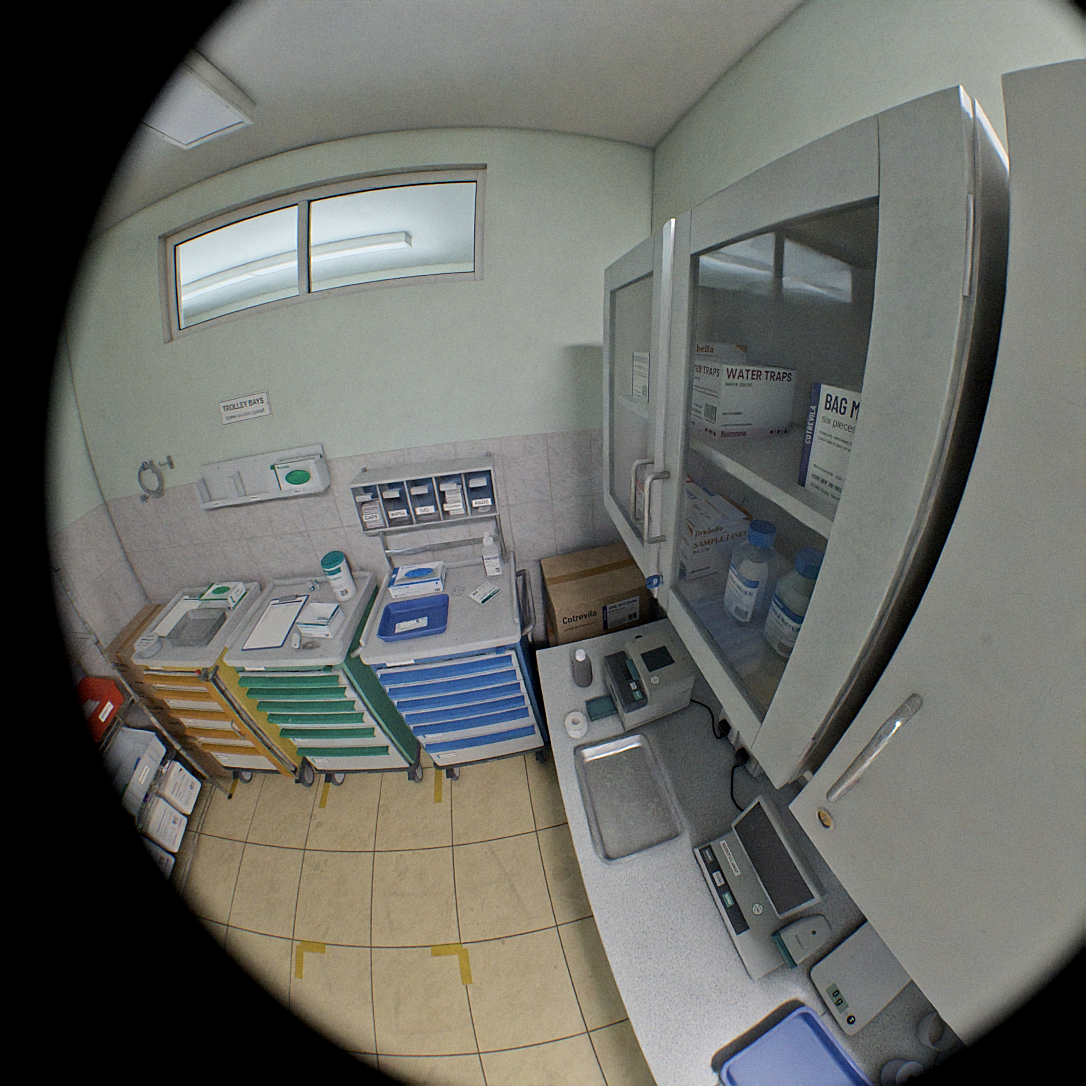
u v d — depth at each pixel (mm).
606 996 508
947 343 140
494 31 434
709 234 339
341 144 640
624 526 798
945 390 147
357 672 909
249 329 710
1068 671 81
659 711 864
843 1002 198
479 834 1019
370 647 884
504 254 1075
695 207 355
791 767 287
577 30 479
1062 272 74
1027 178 73
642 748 795
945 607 153
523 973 540
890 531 191
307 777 892
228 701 614
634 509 595
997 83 161
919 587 227
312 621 897
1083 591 79
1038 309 90
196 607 695
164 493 621
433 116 708
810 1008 200
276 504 953
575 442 1459
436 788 1158
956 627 145
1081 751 63
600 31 489
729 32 477
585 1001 482
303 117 442
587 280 1236
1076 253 65
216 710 584
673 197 1039
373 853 773
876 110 341
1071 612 84
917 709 159
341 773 944
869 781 193
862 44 298
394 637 922
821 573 252
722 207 307
